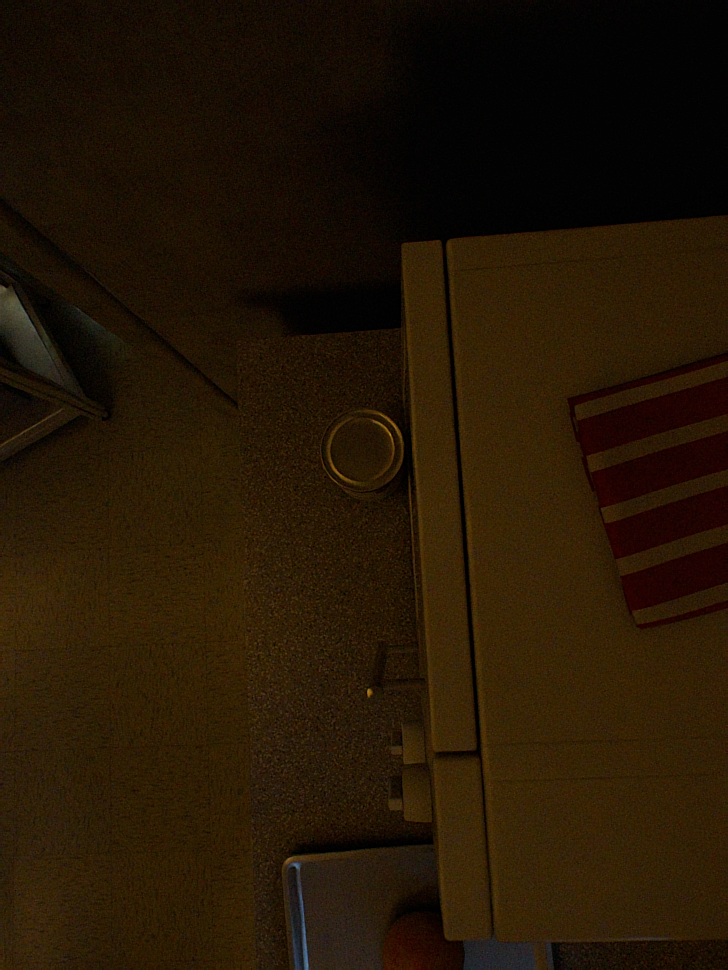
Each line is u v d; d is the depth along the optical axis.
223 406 0.995
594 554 0.314
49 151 0.358
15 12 0.267
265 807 0.574
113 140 0.351
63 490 1.568
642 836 0.299
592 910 0.297
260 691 0.585
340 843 0.566
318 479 0.602
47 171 0.376
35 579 1.549
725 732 0.301
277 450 0.608
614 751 0.304
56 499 1.567
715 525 0.304
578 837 0.301
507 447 0.323
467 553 0.323
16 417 1.437
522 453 0.322
